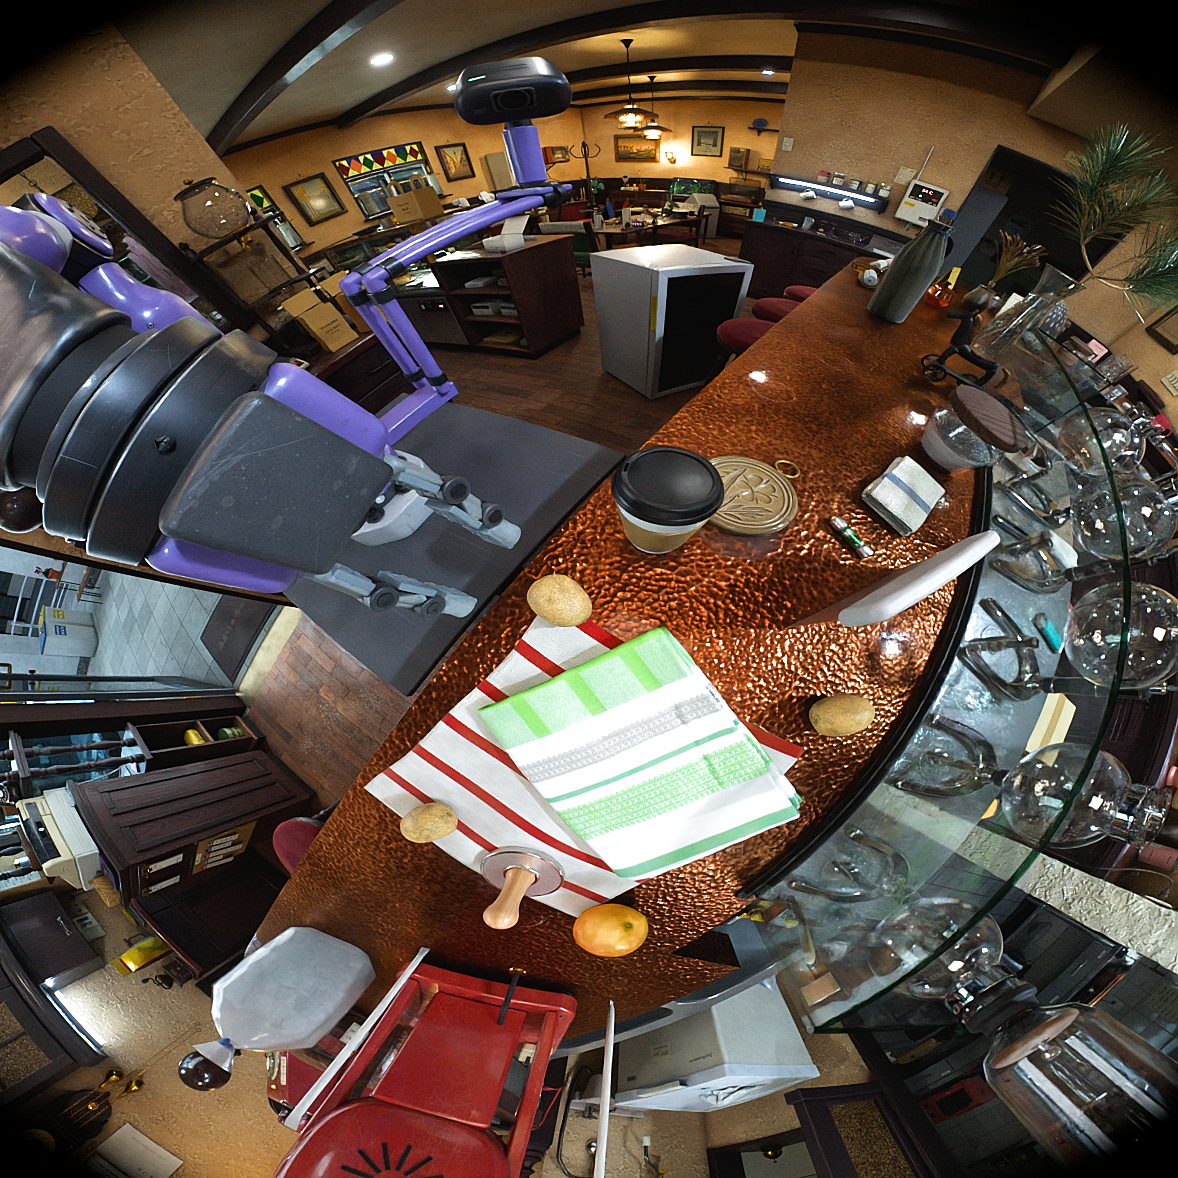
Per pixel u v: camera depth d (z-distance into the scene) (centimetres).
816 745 23.7
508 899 17.8
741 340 77.2
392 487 34.4
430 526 39.0
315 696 135.8
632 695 24.8
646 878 22.1
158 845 42.0
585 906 21.7
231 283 30.3
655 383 138.8
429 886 23.3
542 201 13.6
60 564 147.8
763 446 30.2
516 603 28.9
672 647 24.4
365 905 22.7
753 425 30.8
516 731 24.6
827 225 85.1
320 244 130.8
